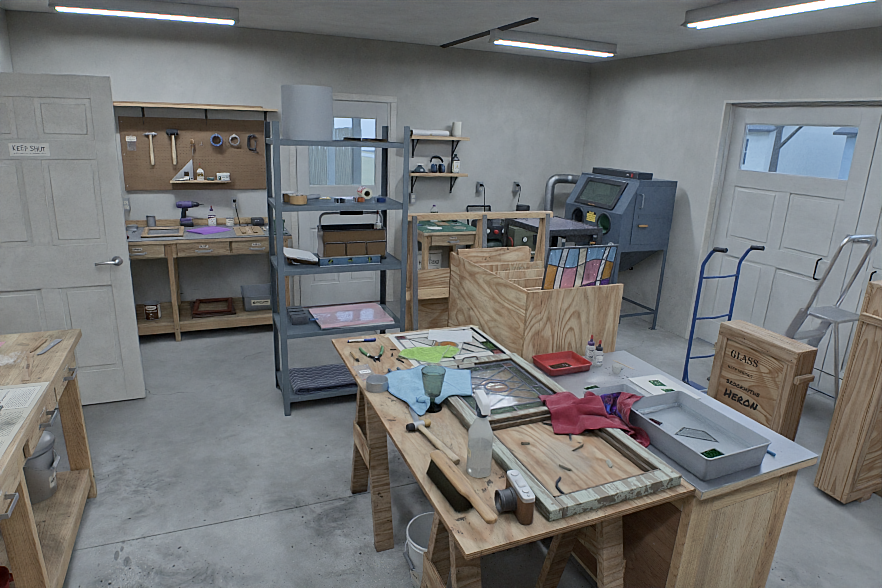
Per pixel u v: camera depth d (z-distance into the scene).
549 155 6.296
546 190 6.152
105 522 2.511
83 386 3.494
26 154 3.041
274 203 3.301
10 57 4.179
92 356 3.471
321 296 5.722
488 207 6.180
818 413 3.843
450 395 2.023
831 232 4.014
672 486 1.596
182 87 4.718
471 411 1.928
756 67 4.334
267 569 2.298
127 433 3.252
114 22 4.395
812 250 4.159
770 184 4.436
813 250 4.152
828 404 3.984
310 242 5.535
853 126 3.810
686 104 5.014
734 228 4.790
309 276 5.615
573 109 6.251
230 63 4.810
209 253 4.553
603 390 2.197
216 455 3.084
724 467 1.676
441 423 1.907
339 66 5.168
